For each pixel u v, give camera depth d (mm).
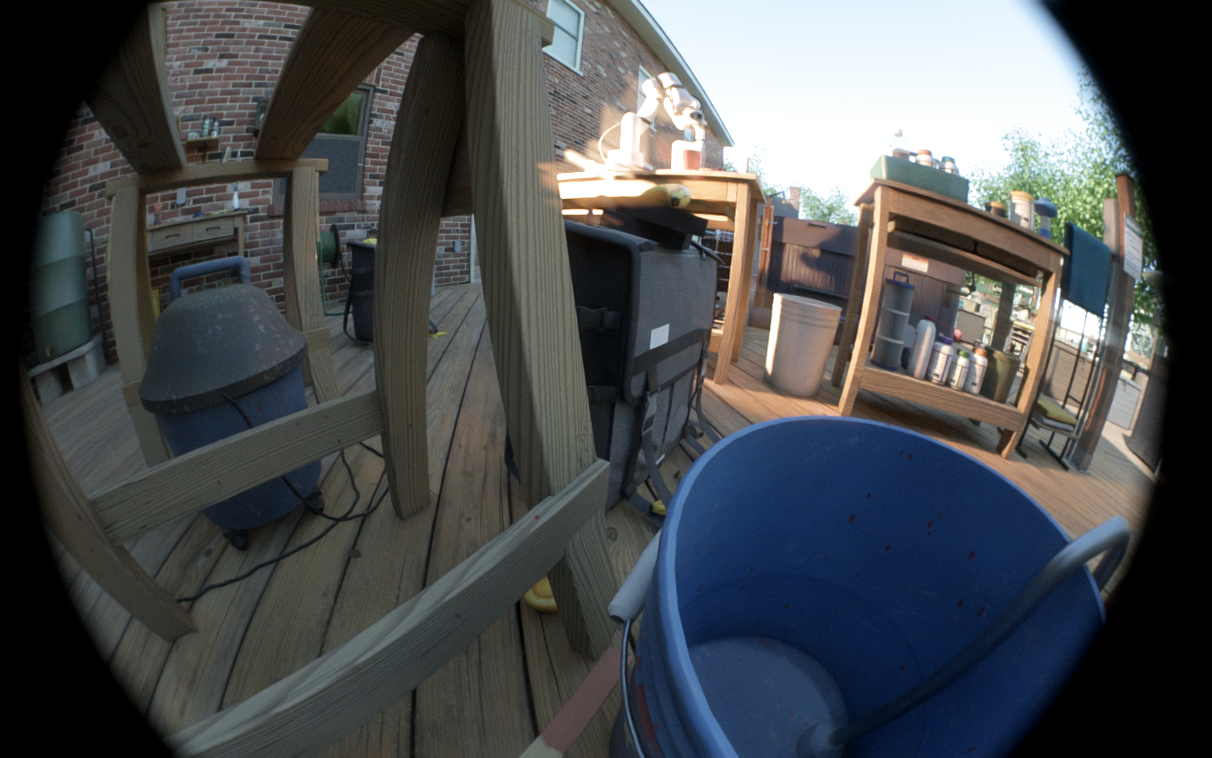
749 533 251
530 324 250
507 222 228
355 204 2445
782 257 2713
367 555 434
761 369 1510
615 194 1323
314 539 420
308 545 407
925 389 845
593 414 516
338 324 1847
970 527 138
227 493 235
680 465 781
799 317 1144
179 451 242
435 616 155
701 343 705
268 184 1691
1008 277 619
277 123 366
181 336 236
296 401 438
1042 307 491
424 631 148
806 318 1127
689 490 151
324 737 72
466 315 2241
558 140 4520
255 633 215
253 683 146
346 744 142
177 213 1055
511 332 249
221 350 285
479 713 240
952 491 162
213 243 1313
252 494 332
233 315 310
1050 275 428
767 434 218
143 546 183
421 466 525
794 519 252
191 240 1063
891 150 743
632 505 643
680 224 443
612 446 550
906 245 921
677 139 8260
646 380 534
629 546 539
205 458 211
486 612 199
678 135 8258
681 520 152
